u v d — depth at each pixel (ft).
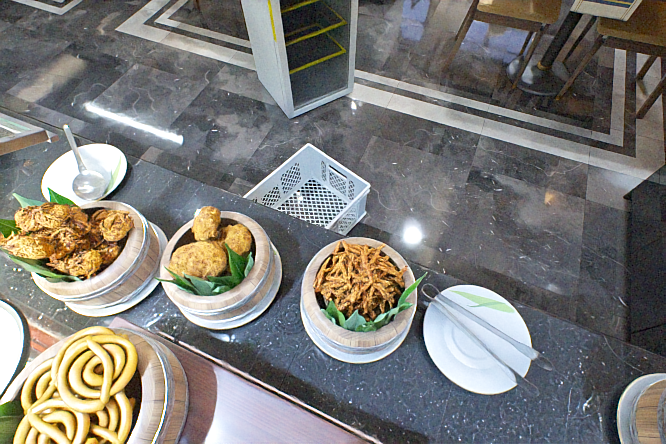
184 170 6.504
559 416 1.746
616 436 1.702
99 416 1.149
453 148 6.672
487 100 7.325
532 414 1.751
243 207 2.404
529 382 1.656
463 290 2.023
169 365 1.328
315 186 6.249
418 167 6.452
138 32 8.758
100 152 2.620
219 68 8.005
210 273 1.632
